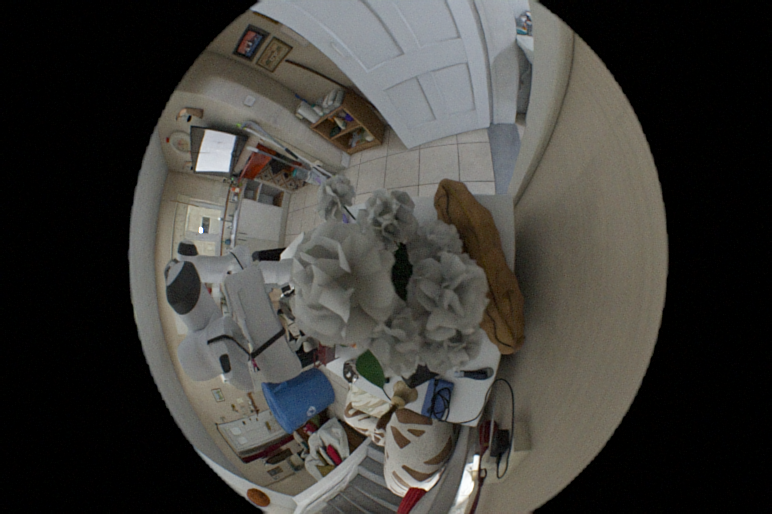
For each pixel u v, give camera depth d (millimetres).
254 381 1629
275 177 2020
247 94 550
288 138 1117
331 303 91
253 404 1688
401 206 198
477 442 432
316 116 1118
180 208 813
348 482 695
